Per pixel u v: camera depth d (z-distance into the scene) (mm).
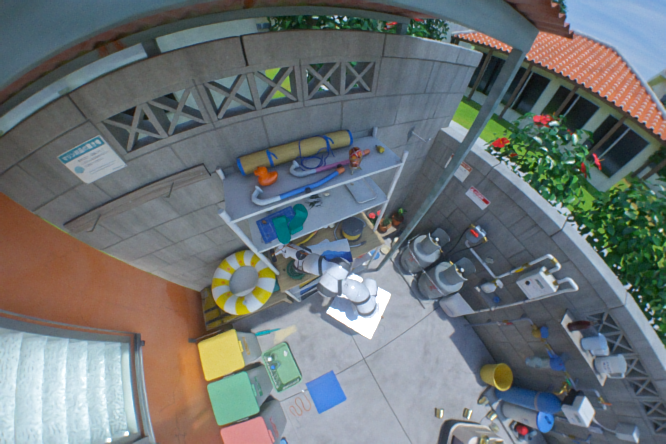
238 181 770
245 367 1412
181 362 892
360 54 633
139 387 522
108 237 652
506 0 204
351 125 929
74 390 275
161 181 629
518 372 1153
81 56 241
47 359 247
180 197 752
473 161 1157
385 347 1584
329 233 1502
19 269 249
